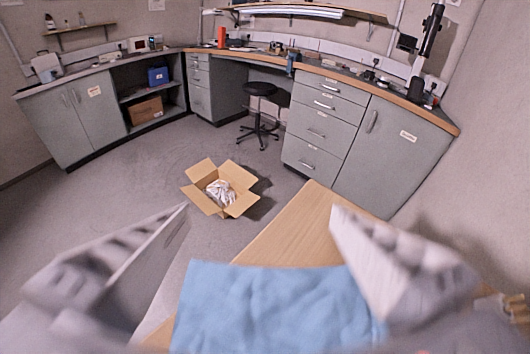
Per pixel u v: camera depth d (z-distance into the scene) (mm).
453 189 434
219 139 1717
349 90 804
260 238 180
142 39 1216
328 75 814
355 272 74
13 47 489
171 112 1888
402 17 757
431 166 675
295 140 1197
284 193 1273
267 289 137
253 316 117
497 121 281
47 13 556
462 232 299
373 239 69
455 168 469
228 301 125
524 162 170
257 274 148
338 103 878
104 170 1191
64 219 755
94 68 893
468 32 528
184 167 1360
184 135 1718
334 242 182
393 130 747
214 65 1423
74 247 652
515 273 117
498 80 293
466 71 536
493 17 320
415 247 57
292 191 1295
